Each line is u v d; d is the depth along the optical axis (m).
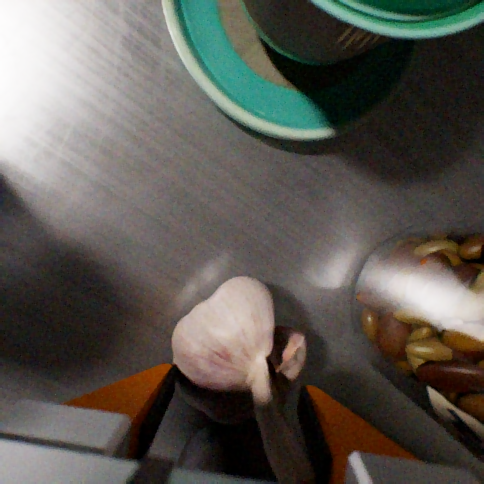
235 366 0.094
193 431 0.135
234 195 0.127
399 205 0.143
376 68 0.126
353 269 0.142
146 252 0.123
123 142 0.117
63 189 0.114
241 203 0.128
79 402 0.067
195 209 0.125
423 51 0.138
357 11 0.065
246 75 0.116
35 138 0.111
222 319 0.096
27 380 0.119
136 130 0.117
